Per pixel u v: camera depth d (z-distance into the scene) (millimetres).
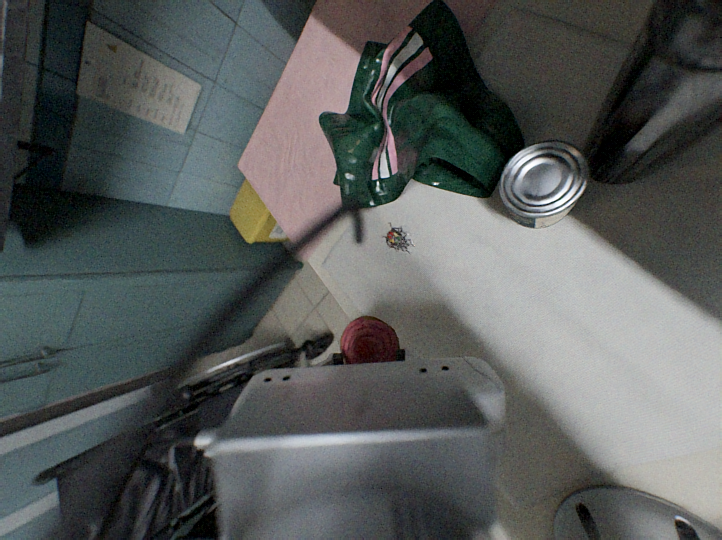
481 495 88
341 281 474
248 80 1068
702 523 259
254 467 88
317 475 88
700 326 257
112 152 982
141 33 824
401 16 405
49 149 886
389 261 424
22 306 776
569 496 309
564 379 309
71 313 877
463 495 88
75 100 847
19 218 833
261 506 89
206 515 1141
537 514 328
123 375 1284
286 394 113
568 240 304
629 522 267
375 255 437
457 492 88
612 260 285
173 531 1095
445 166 373
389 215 422
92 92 844
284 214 546
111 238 957
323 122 411
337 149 375
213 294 1235
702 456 261
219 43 938
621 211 281
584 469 303
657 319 270
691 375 261
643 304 275
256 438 88
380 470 88
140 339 1165
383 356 266
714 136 252
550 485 319
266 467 88
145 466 1120
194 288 1128
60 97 826
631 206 278
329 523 76
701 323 257
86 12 749
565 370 308
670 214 265
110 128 933
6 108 542
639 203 275
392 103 404
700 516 264
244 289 50
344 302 473
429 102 333
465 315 365
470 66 342
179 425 1243
